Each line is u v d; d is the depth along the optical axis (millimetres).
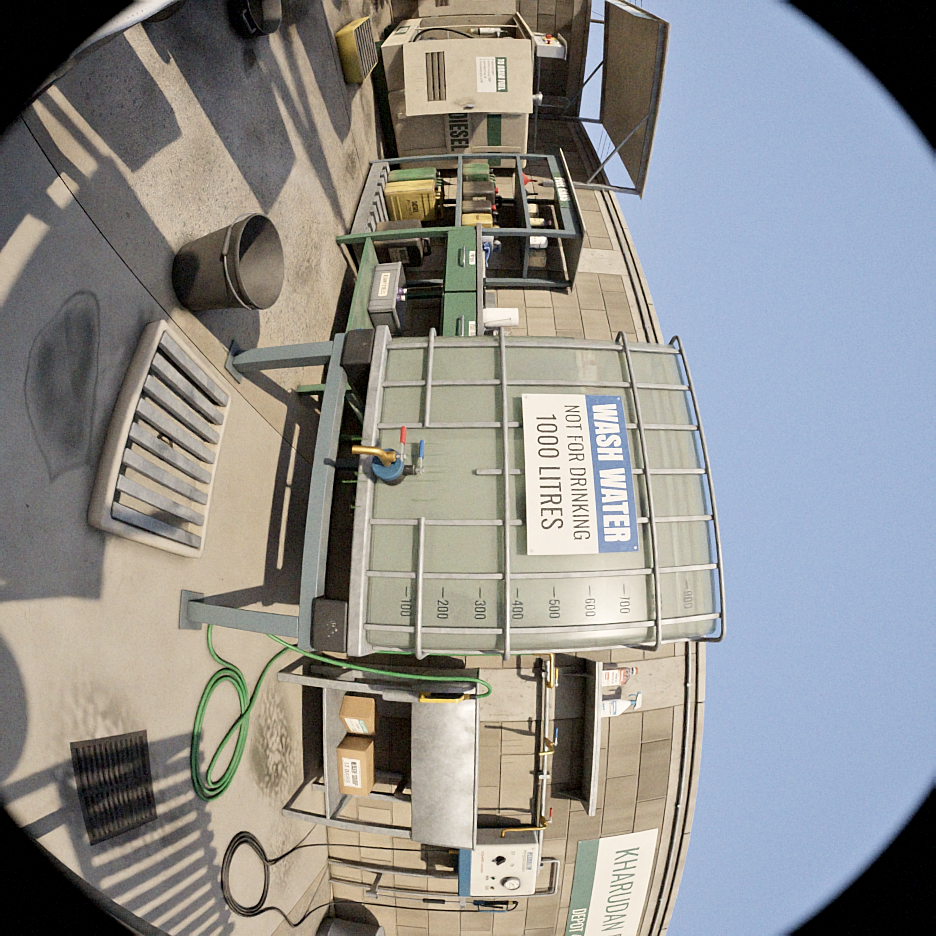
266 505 1675
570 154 3698
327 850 1755
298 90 1453
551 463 1145
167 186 844
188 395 1044
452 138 3078
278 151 1444
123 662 770
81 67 328
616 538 1068
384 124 3096
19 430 512
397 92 2620
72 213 537
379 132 3039
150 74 566
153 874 547
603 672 1977
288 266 1759
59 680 541
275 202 1527
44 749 423
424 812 1392
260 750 1368
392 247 2665
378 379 1265
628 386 1235
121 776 628
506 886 1427
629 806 1799
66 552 641
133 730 734
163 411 1001
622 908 1495
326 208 2128
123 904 370
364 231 2533
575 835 1759
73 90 352
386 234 2325
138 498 845
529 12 2688
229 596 1344
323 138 1896
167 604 996
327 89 1779
